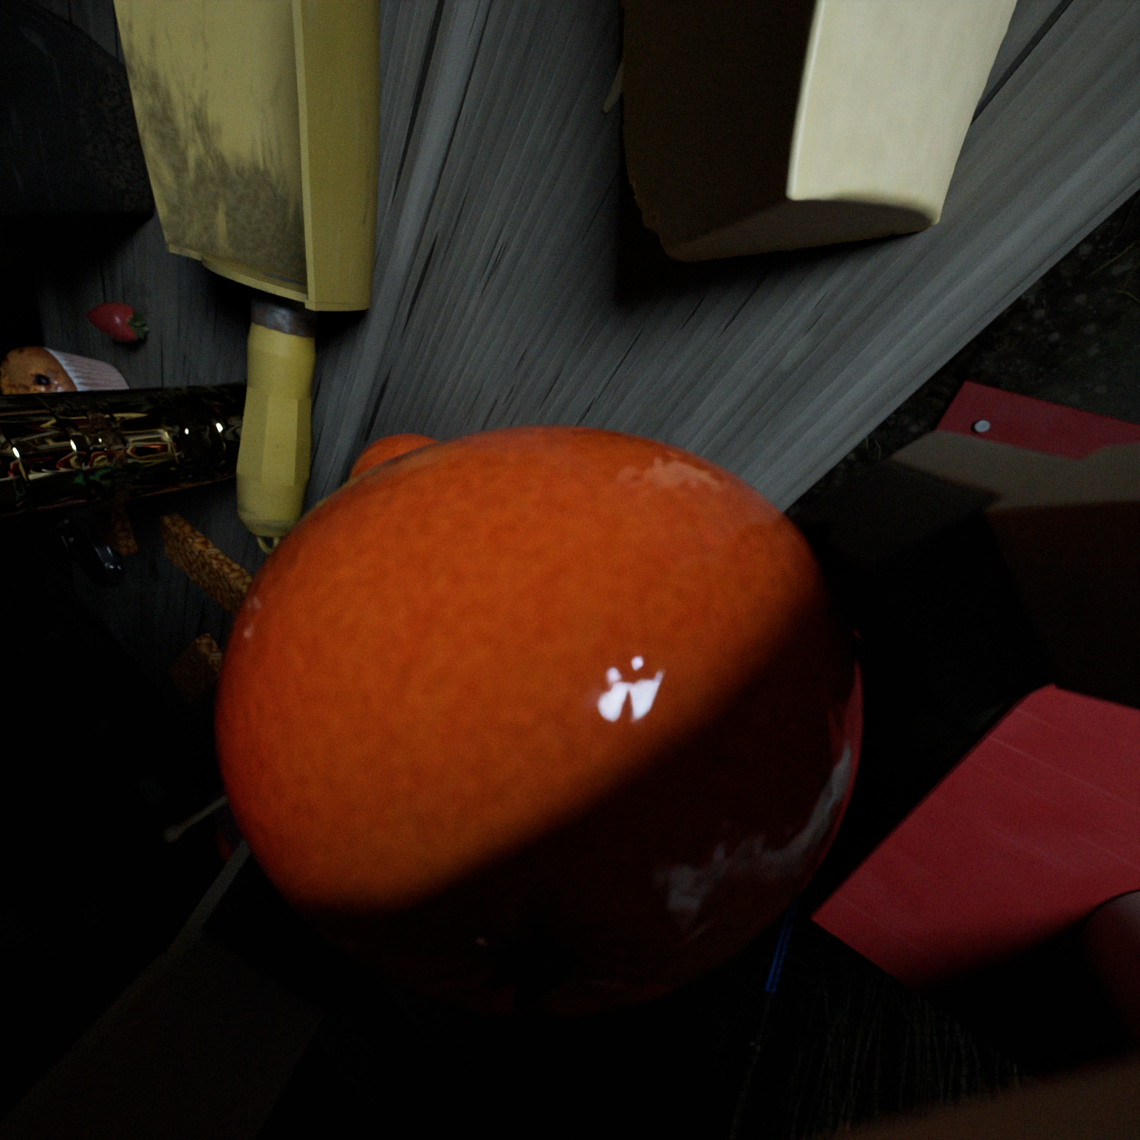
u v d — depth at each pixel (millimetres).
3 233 1888
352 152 186
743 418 179
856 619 54
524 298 206
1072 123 121
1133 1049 307
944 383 787
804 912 1234
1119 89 117
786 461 177
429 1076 2401
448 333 231
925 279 142
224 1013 56
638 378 194
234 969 57
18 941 4723
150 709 3646
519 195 193
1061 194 126
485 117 190
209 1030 55
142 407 242
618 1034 1918
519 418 228
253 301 219
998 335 740
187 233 223
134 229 327
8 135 248
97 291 379
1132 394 694
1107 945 318
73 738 3735
